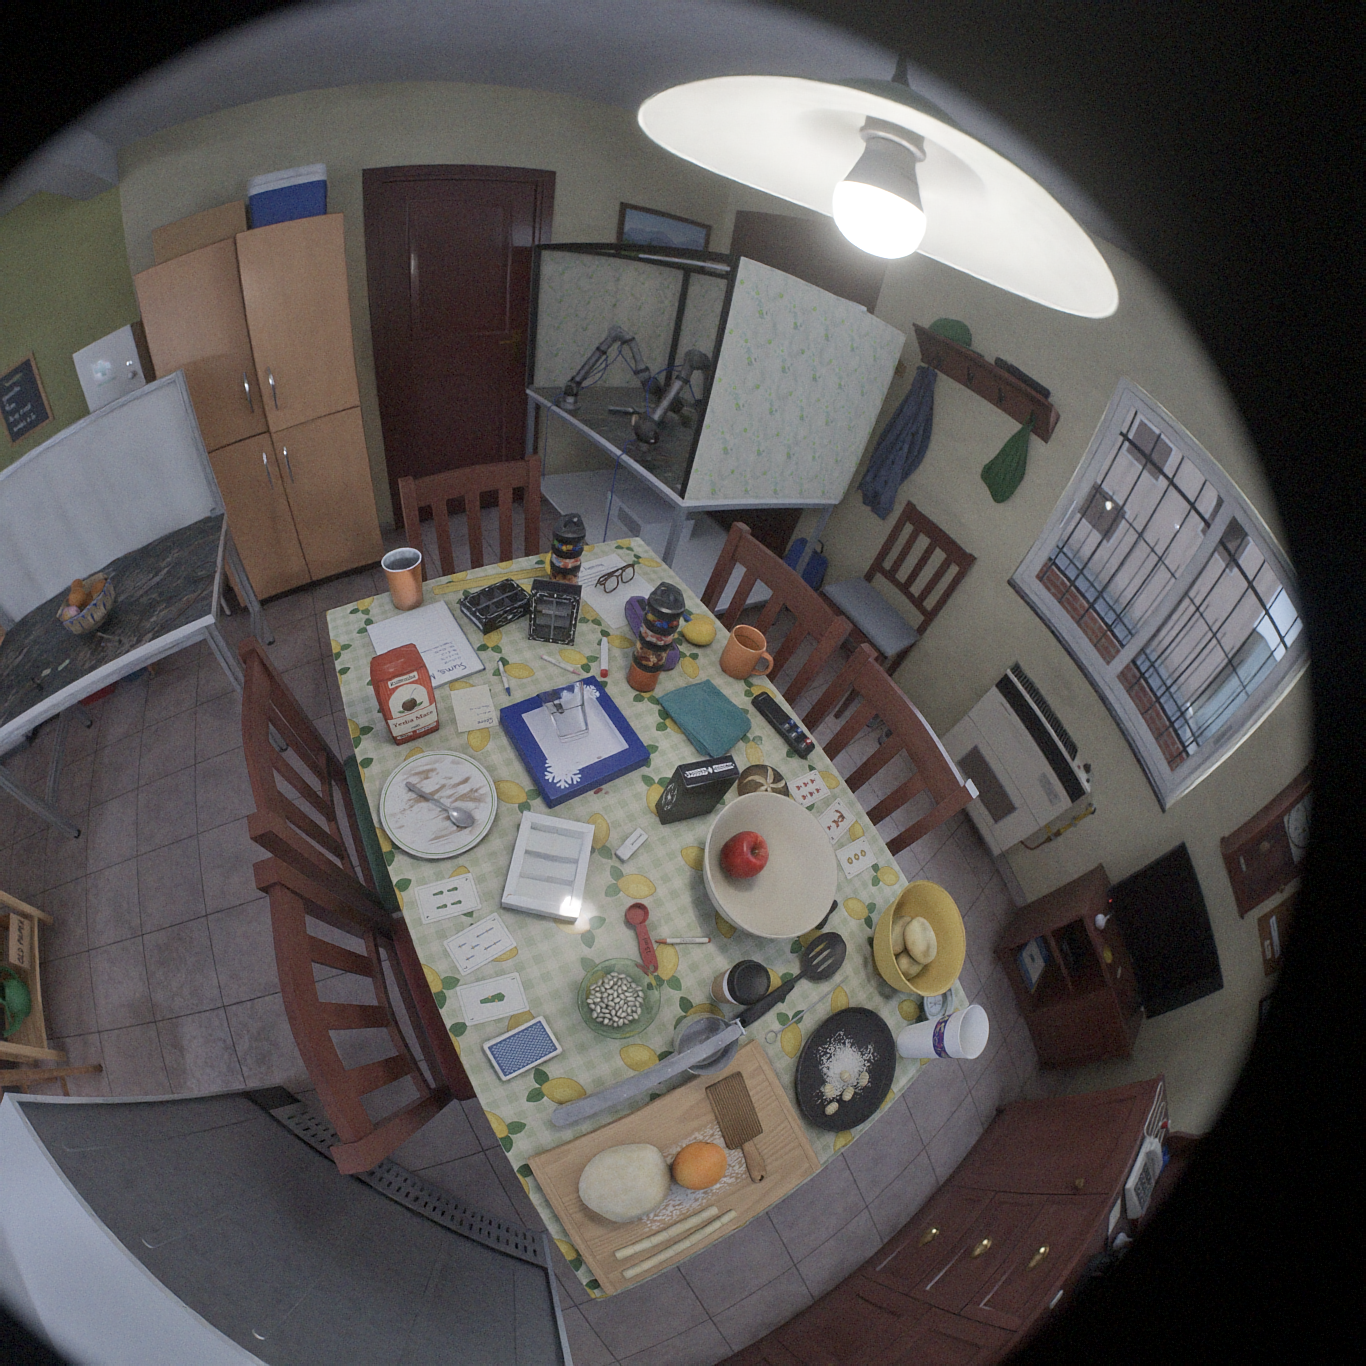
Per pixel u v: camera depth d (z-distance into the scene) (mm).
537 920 692
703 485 1322
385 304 1456
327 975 1265
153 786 1555
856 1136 496
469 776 808
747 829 758
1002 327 642
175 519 1344
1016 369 659
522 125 786
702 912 706
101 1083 869
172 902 1313
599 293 1658
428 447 2229
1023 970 1129
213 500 1355
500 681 942
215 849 1447
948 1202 624
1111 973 666
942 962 583
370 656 965
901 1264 500
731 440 1196
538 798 807
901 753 1856
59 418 994
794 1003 618
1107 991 658
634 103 657
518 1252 687
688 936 684
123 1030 1013
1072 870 1091
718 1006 621
